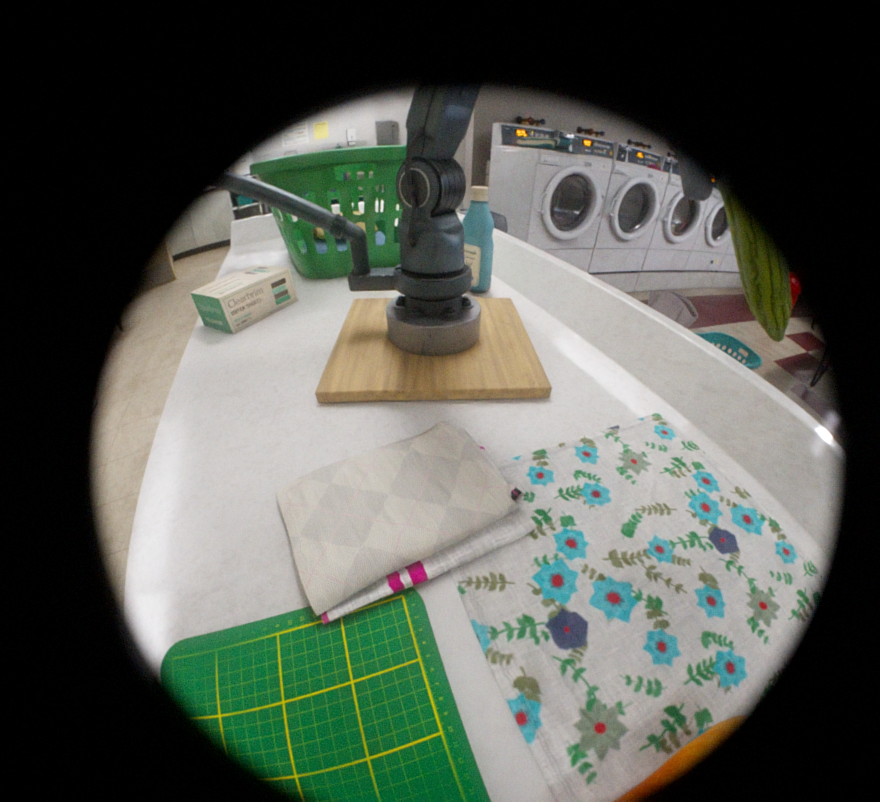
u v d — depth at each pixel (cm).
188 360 49.8
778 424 34.5
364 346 49.4
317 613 23.8
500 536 29.3
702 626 25.0
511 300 63.8
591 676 22.6
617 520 32.0
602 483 35.2
